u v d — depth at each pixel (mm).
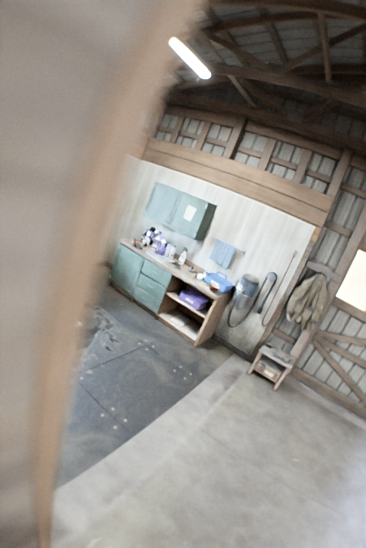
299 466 2352
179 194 4286
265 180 3894
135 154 378
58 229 334
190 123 4713
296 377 4061
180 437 2351
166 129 4946
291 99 3744
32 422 449
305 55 2212
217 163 4273
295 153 3819
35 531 689
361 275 3535
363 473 2349
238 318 4241
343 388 3695
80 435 1955
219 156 4245
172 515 1549
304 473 2264
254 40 2950
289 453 2517
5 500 459
